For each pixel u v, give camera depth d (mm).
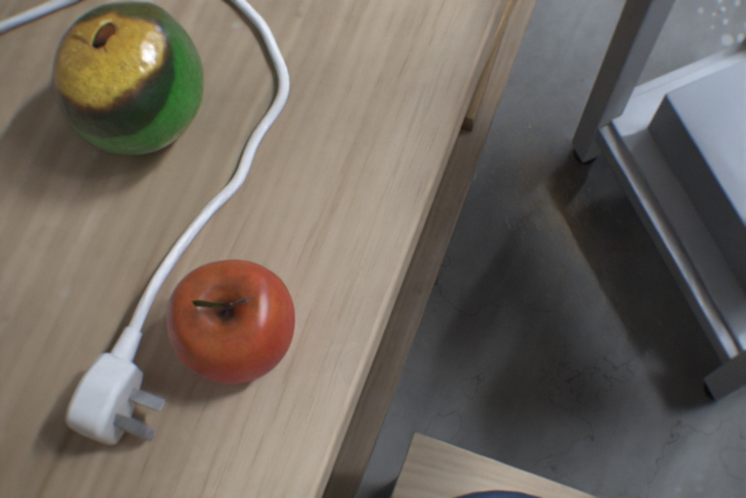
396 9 568
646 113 1375
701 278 1301
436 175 537
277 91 552
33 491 483
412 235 525
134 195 533
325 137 543
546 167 1514
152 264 520
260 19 561
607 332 1429
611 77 1265
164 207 531
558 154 1521
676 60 1571
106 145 502
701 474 1362
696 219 1323
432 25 564
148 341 507
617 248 1470
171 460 487
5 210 532
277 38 563
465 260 1468
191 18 568
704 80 1277
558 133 1532
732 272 1298
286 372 501
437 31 563
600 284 1453
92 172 538
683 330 1429
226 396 497
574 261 1465
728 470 1363
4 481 485
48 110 551
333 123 545
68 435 492
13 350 506
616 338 1426
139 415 495
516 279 1457
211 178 536
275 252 522
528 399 1400
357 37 563
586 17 1598
